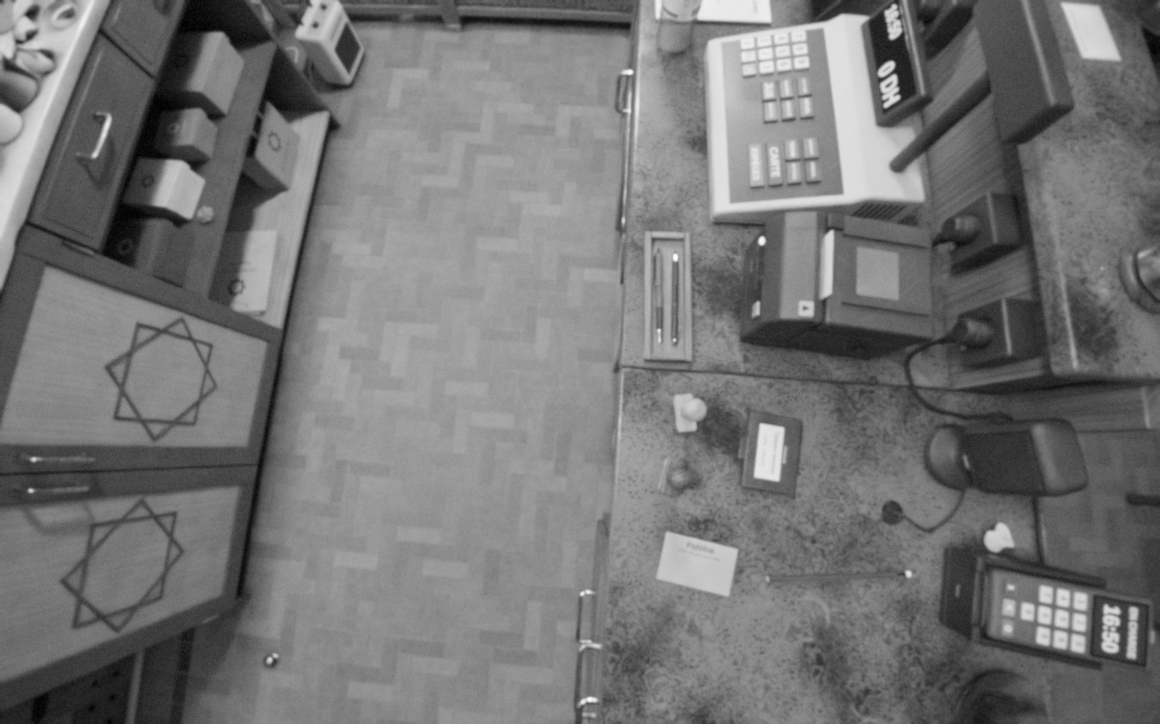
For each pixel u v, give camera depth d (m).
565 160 1.709
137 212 1.230
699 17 0.725
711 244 0.654
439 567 1.435
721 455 0.596
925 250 0.513
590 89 1.771
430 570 1.434
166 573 1.084
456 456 1.502
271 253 1.530
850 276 0.507
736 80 0.656
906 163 0.551
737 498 0.586
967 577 0.522
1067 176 0.453
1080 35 0.489
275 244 1.540
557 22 1.837
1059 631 0.449
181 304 1.087
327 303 1.610
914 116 0.694
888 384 0.614
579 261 1.630
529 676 1.371
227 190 1.239
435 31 1.837
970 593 0.513
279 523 1.465
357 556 1.443
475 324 1.589
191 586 1.167
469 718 1.348
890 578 0.564
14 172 0.718
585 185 1.688
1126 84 0.476
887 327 0.496
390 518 1.465
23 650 0.765
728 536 0.577
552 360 1.561
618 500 0.587
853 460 0.593
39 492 0.759
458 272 1.626
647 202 0.667
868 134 0.584
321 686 1.368
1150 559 1.406
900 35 0.558
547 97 1.766
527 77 1.785
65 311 0.827
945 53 0.646
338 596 1.420
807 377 0.616
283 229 1.561
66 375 0.837
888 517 0.577
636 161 0.681
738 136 0.638
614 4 1.735
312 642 1.393
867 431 0.600
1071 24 0.492
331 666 1.380
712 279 0.643
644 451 0.598
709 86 0.673
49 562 0.815
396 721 1.348
